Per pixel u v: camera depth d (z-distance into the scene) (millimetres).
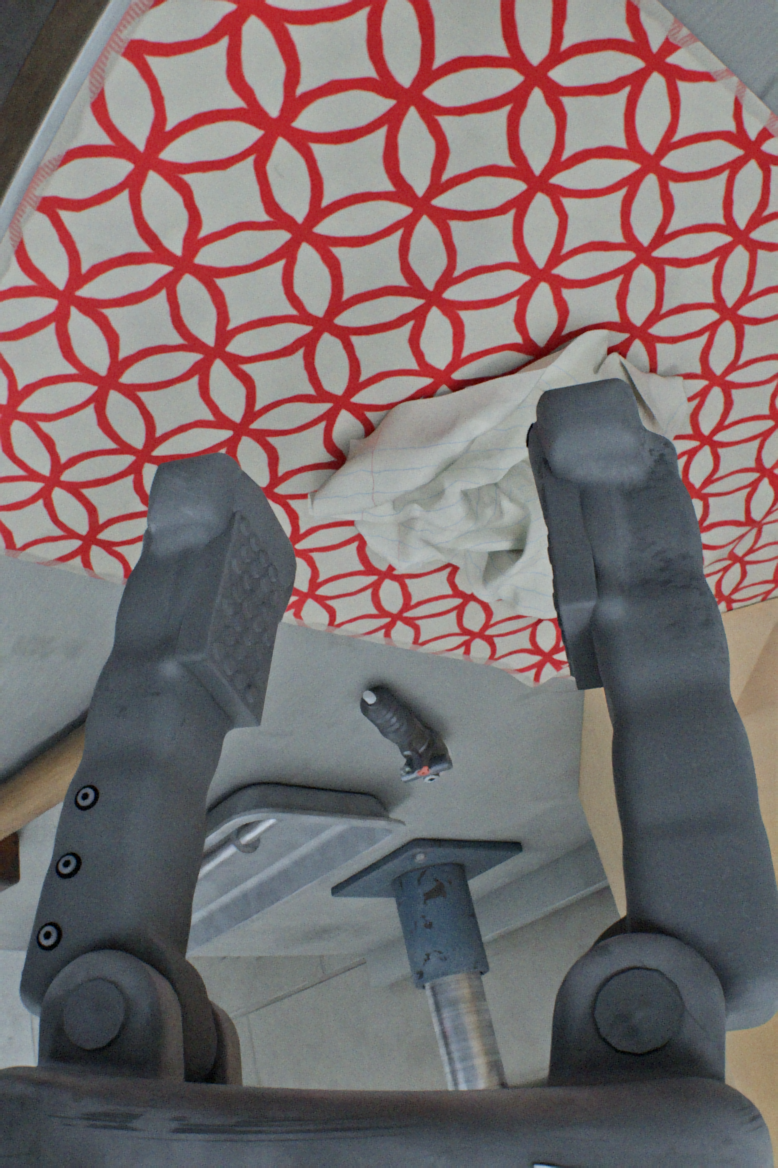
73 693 456
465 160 257
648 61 238
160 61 212
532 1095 77
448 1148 72
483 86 237
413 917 776
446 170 259
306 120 236
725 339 342
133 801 123
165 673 136
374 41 220
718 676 112
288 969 1259
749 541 472
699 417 378
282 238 267
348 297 291
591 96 245
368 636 467
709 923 92
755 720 497
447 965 744
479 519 353
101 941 111
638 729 110
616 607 121
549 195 273
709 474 414
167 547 153
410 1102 78
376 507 339
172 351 293
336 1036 1144
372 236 273
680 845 99
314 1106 79
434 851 763
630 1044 84
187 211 251
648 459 137
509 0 216
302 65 222
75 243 251
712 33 233
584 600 122
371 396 330
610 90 244
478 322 312
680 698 112
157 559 153
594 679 136
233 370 306
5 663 421
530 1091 78
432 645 488
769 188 283
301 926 928
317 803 602
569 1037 87
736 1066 402
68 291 264
